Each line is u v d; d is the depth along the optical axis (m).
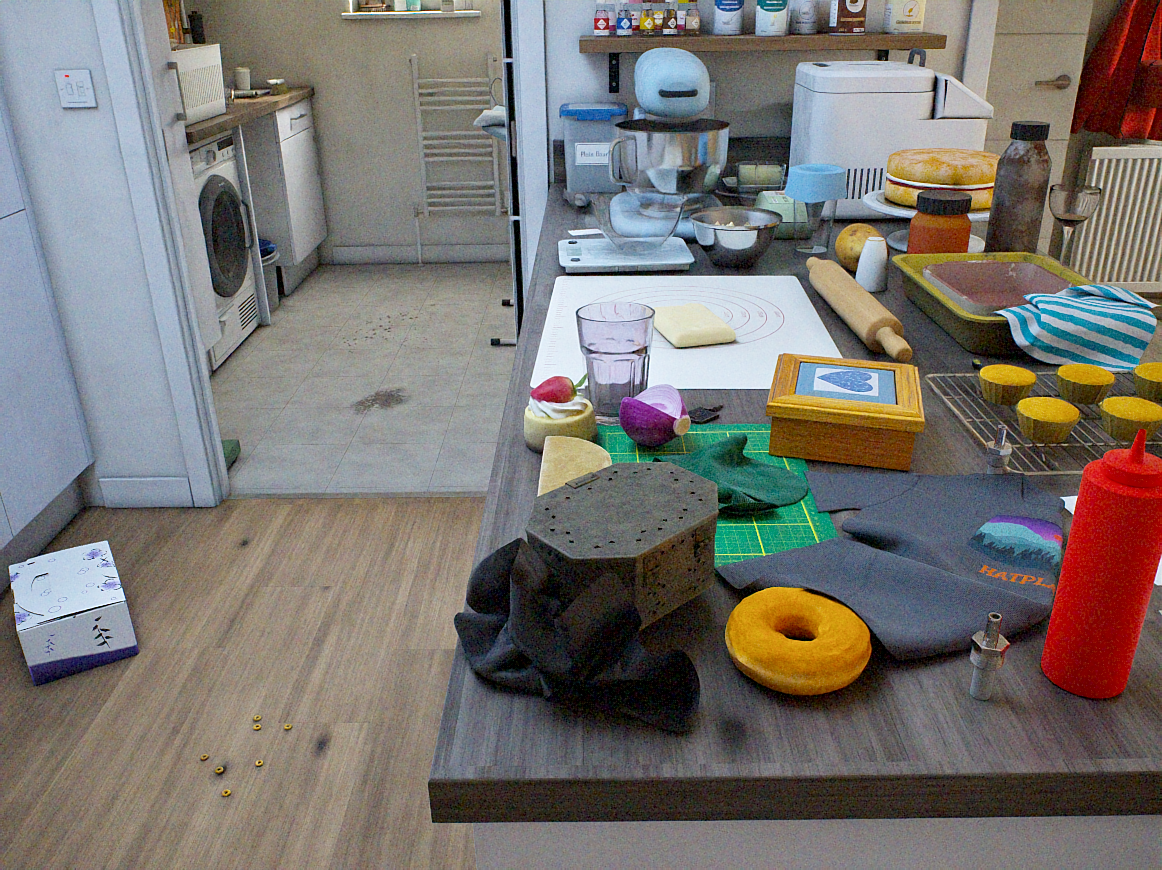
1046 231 3.946
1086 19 3.613
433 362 3.869
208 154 3.699
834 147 1.910
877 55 2.310
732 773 0.606
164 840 1.708
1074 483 0.947
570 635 0.624
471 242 5.228
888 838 0.645
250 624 2.289
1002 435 0.913
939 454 1.009
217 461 2.802
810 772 0.606
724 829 0.641
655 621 0.752
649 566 0.693
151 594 2.408
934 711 0.655
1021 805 0.612
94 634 2.119
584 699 0.659
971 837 0.644
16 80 2.335
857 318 1.306
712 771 0.608
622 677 0.632
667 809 0.614
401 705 2.024
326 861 1.663
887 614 0.736
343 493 2.873
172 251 2.528
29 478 2.437
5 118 2.350
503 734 0.640
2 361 2.330
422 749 1.906
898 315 1.429
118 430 2.723
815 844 0.647
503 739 0.636
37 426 2.475
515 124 2.485
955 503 0.910
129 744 1.928
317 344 4.084
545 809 0.614
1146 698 0.663
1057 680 0.673
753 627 0.683
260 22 4.772
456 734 0.641
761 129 2.382
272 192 4.525
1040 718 0.647
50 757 1.897
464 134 4.909
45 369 2.514
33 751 1.912
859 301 1.332
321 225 5.091
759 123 2.376
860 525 0.841
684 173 1.791
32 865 1.661
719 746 0.628
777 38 2.109
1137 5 3.643
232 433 3.277
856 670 0.662
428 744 1.919
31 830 1.731
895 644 0.691
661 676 0.671
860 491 0.934
